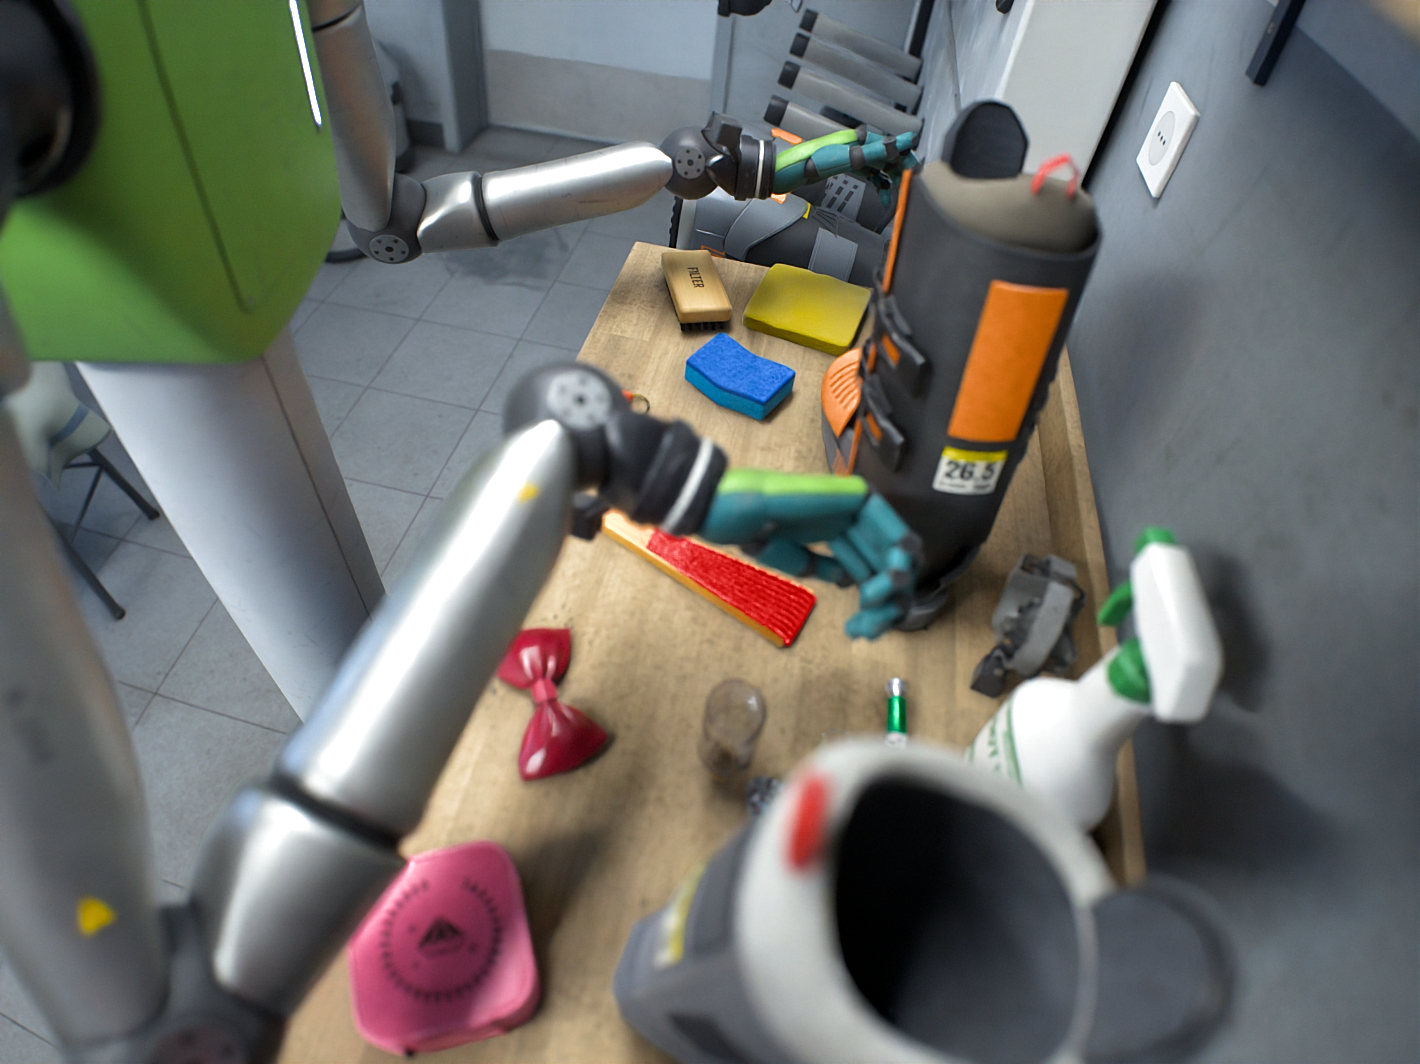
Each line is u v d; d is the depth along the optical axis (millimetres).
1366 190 402
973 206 442
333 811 311
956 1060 255
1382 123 389
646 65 2674
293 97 449
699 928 267
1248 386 503
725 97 2474
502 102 2867
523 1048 433
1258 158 528
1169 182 677
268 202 434
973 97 964
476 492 376
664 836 521
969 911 289
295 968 289
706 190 805
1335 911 330
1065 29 751
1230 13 591
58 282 358
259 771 1315
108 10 285
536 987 433
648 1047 440
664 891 499
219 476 564
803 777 205
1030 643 508
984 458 522
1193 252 612
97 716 257
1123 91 826
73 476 1679
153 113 329
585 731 548
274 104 425
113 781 256
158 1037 248
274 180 437
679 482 414
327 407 1894
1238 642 462
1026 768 467
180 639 1456
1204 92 627
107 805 251
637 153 782
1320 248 443
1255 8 548
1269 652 430
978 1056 249
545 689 561
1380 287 383
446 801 521
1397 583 341
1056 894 253
